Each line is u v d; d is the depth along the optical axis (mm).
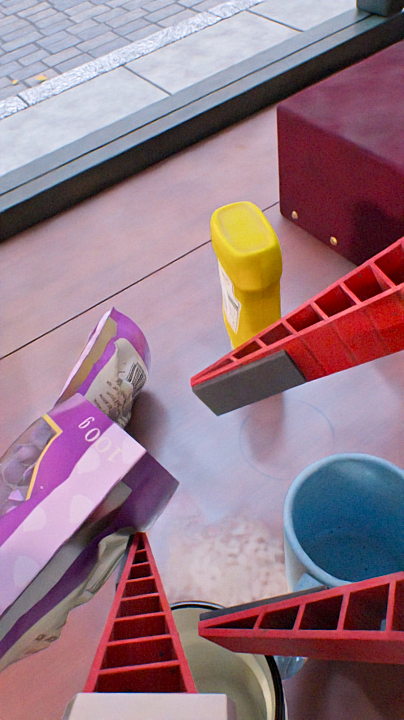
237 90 783
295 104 552
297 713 354
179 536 436
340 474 351
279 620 131
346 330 164
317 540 409
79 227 702
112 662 114
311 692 360
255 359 173
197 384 181
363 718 347
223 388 180
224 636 130
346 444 463
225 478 461
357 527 404
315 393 499
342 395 493
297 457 463
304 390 502
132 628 125
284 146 581
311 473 336
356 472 348
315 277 587
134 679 105
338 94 552
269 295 435
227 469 466
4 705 382
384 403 482
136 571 154
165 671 107
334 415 482
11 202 695
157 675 106
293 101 556
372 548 400
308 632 119
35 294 637
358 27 846
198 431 492
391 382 494
